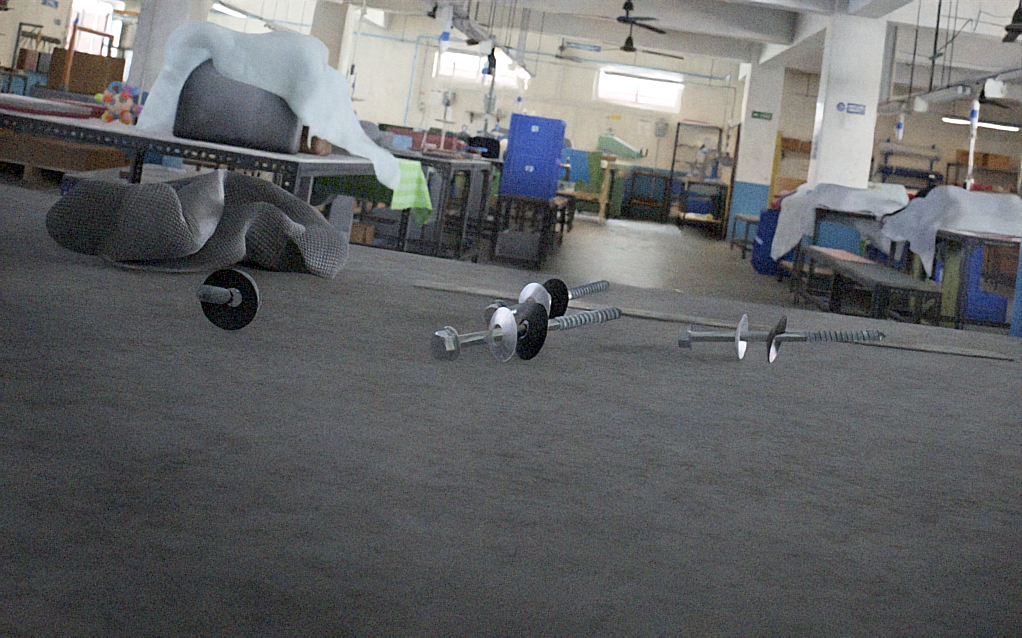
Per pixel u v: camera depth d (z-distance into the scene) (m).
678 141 21.525
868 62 11.959
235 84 3.573
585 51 21.696
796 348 0.581
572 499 0.267
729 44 18.343
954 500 0.312
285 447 0.273
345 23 18.156
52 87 11.749
